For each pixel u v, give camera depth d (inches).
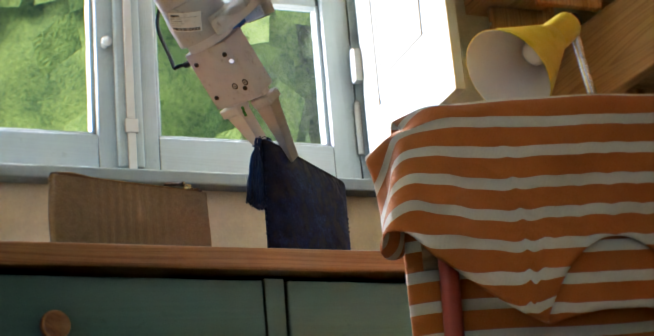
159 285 65.30
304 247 75.54
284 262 66.62
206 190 94.97
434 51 93.12
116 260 63.82
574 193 56.44
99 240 70.13
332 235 78.84
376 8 103.54
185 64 76.56
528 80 80.78
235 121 76.75
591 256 56.03
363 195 98.65
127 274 65.19
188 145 100.31
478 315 56.15
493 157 56.48
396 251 56.42
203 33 73.47
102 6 101.22
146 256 64.37
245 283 66.79
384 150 57.57
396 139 56.84
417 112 57.53
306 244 75.78
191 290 65.76
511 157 56.56
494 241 55.41
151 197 72.54
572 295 55.34
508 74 80.93
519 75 80.98
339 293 68.30
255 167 73.91
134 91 99.53
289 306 67.25
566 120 57.34
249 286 66.82
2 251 62.10
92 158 97.54
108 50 100.37
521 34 77.07
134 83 99.71
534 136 56.97
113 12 100.87
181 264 64.85
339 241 79.54
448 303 55.38
